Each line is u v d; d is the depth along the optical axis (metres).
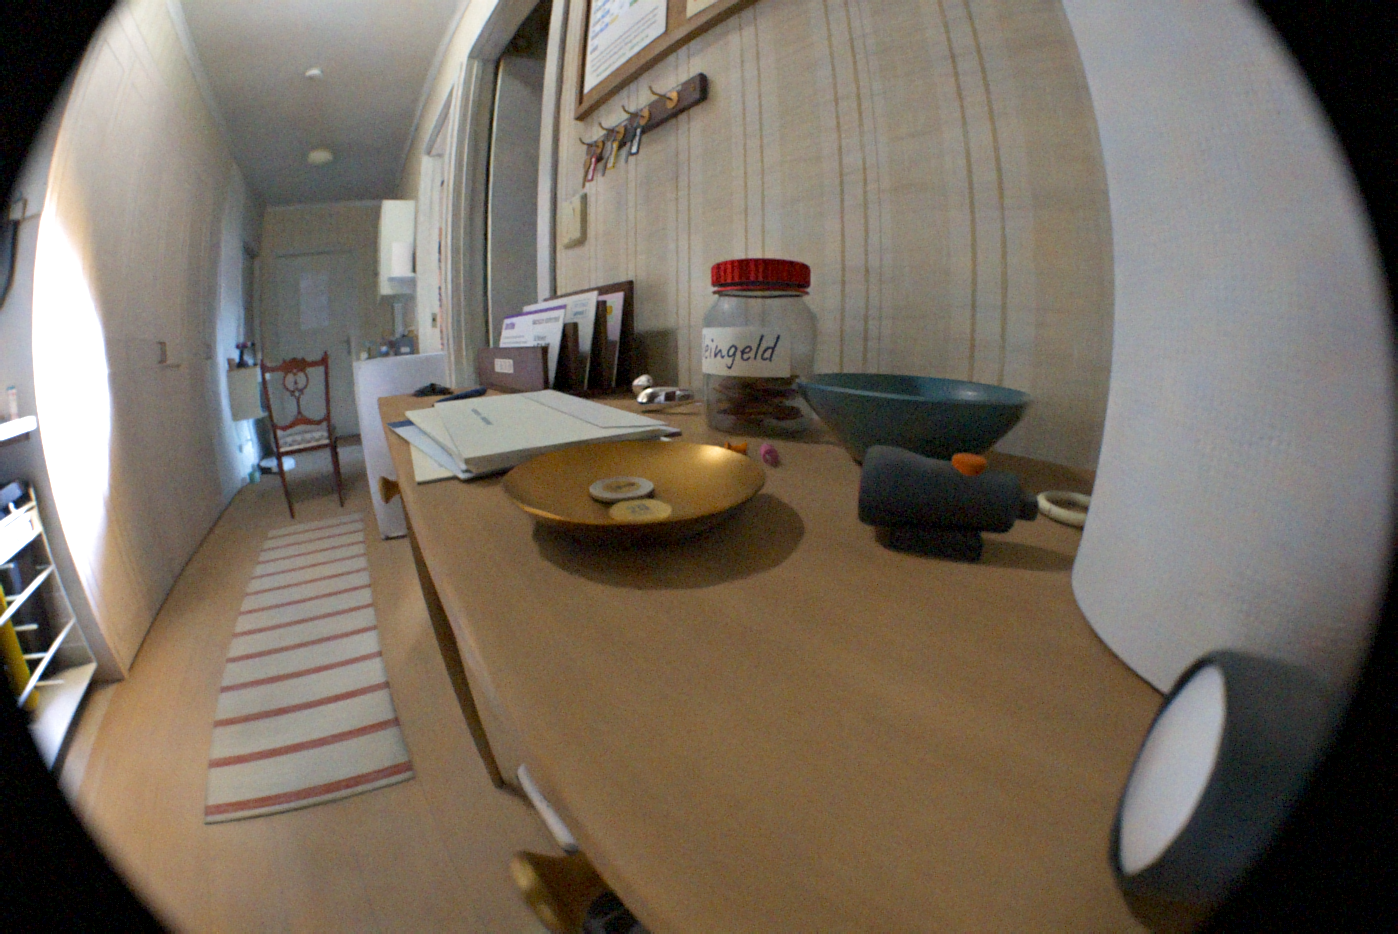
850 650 0.086
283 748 0.636
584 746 0.062
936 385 0.264
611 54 0.501
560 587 0.112
